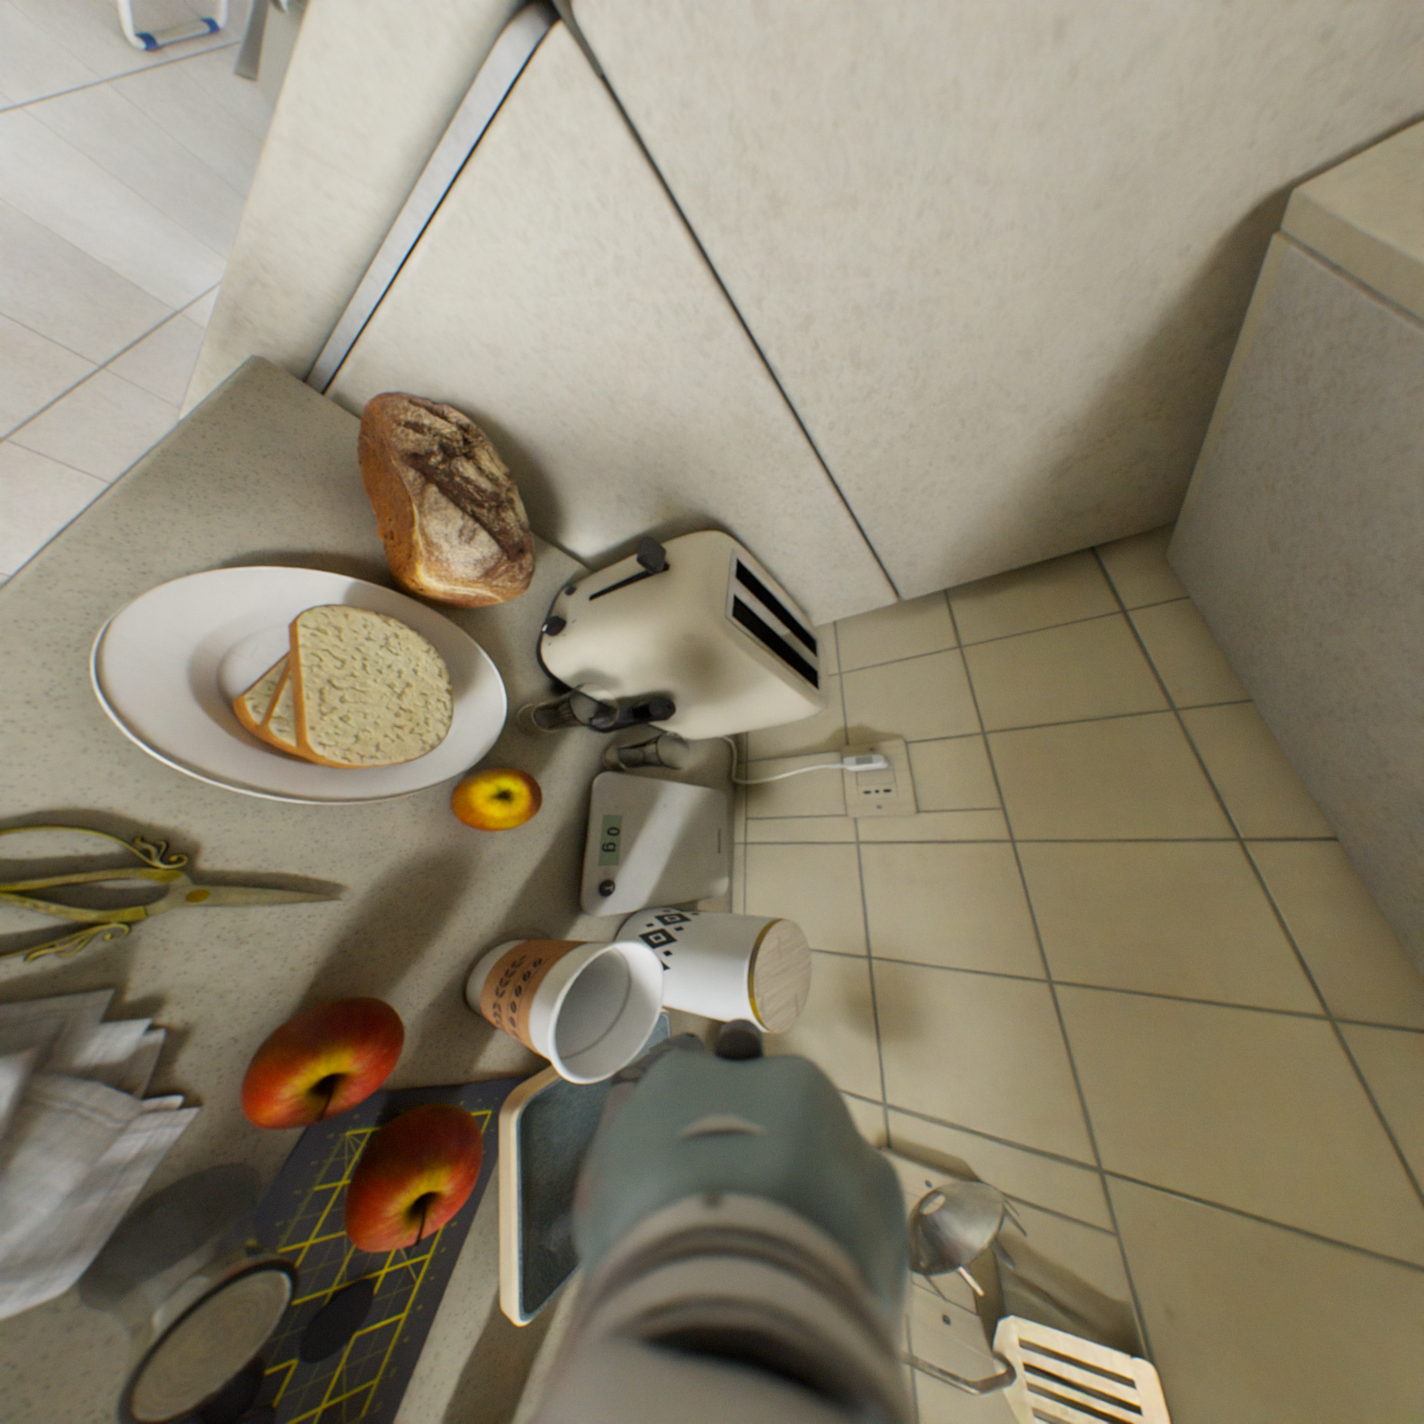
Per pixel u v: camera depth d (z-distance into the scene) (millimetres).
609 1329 67
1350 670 266
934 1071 398
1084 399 332
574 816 411
